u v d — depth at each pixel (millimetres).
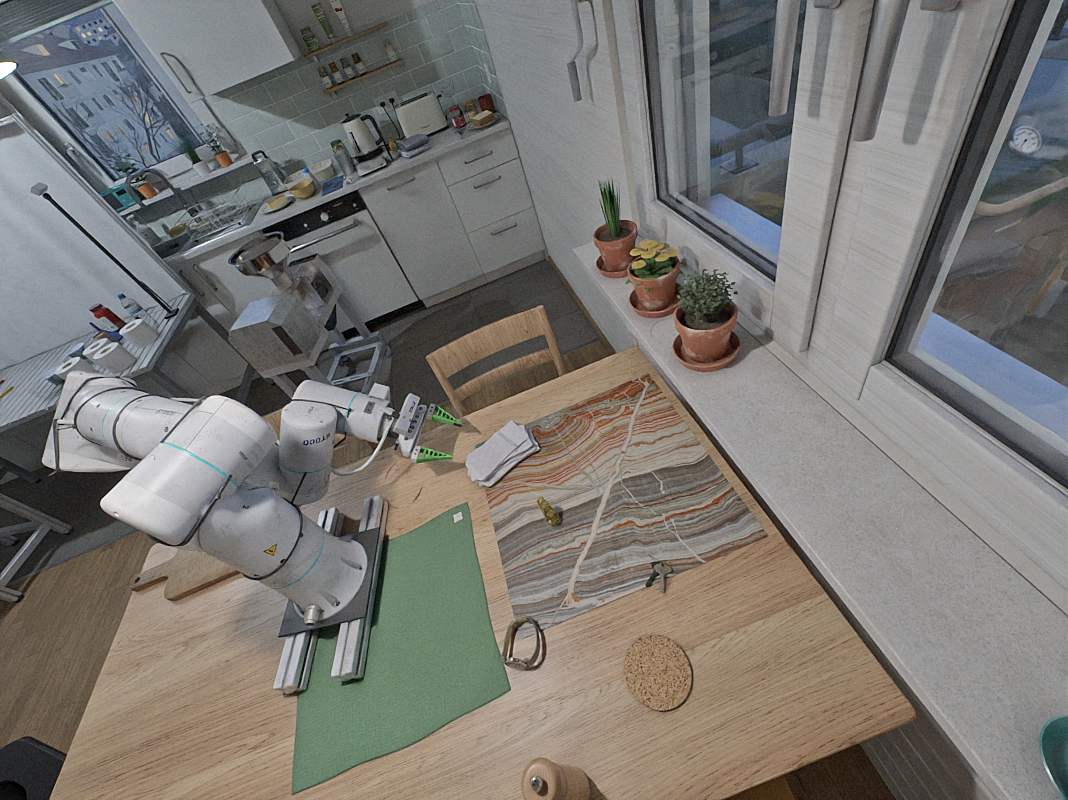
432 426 2282
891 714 582
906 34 408
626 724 651
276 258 2036
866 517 601
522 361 1442
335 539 868
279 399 2848
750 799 764
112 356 1996
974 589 518
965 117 403
